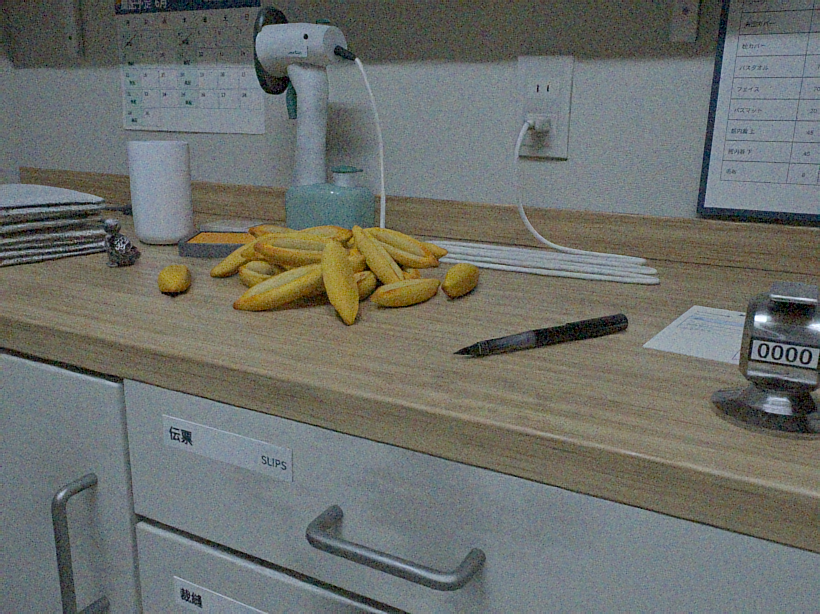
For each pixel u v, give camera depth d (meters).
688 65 0.819
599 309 0.630
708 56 0.808
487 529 0.412
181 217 0.881
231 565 0.520
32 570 0.642
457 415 0.405
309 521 0.475
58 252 0.798
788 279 0.764
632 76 0.849
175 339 0.525
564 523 0.389
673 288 0.714
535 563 0.402
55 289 0.663
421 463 0.424
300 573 0.506
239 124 1.128
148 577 0.568
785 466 0.350
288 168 1.105
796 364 0.376
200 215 1.147
